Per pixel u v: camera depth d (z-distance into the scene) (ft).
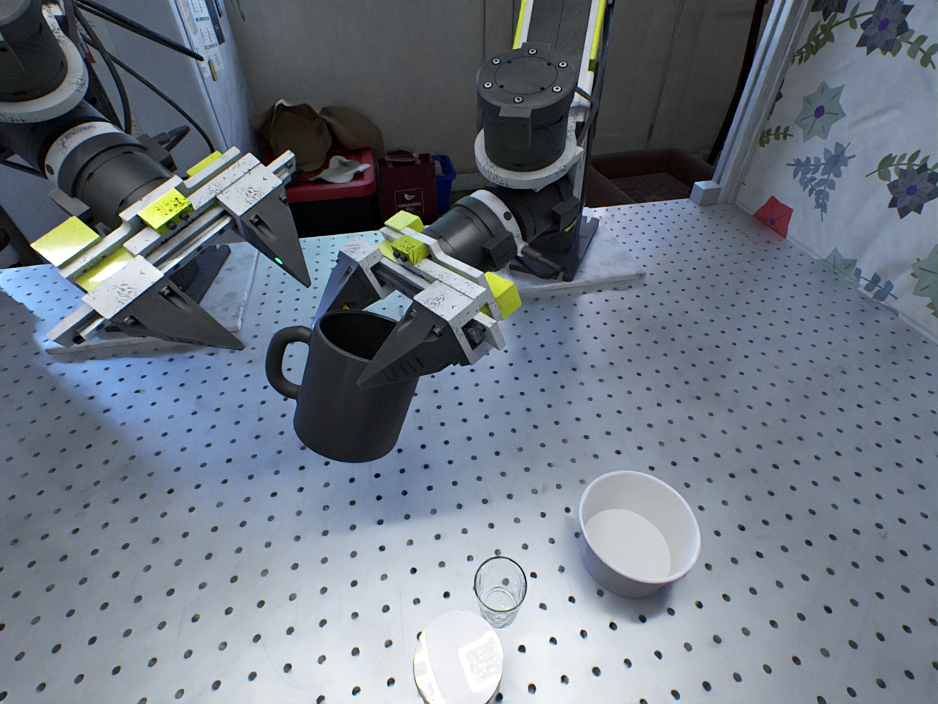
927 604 1.238
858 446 1.616
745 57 7.733
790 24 2.373
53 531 1.396
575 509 1.444
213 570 1.310
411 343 0.917
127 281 0.955
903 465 1.559
